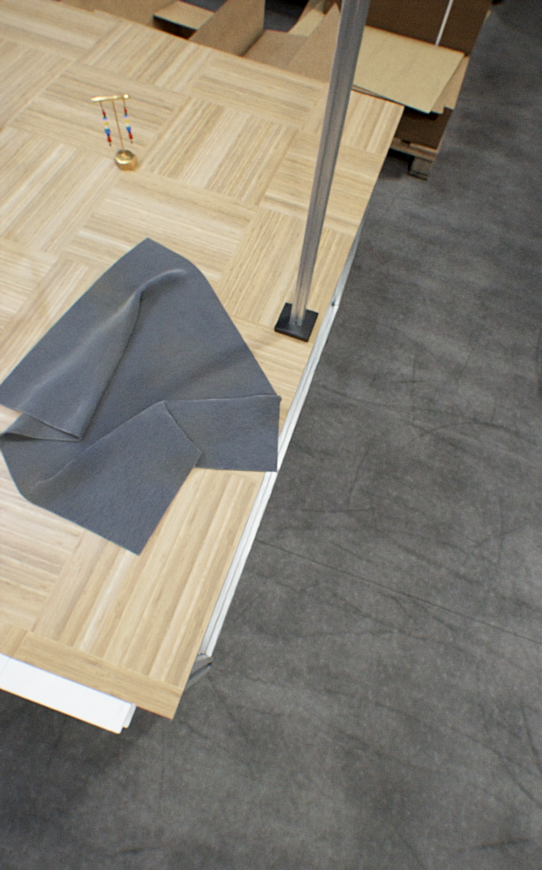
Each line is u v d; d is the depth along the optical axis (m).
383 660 1.339
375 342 1.834
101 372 0.662
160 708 0.510
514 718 1.309
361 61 2.080
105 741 1.190
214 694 1.259
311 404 1.682
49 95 0.947
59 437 0.626
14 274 0.743
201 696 1.254
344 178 0.928
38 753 1.165
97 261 0.772
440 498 1.575
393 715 1.282
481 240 2.153
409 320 1.900
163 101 0.976
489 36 3.001
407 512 1.541
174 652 0.534
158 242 0.804
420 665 1.343
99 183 0.852
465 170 2.368
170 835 1.123
